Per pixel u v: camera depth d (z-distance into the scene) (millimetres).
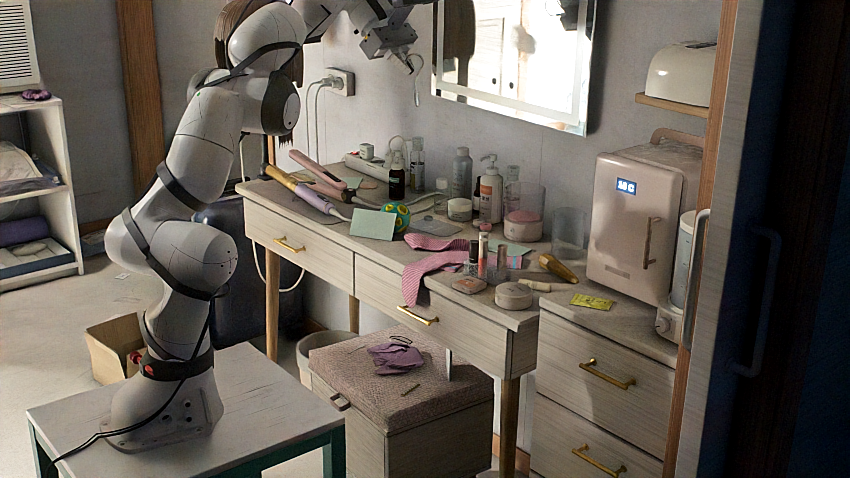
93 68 4038
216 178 1658
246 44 1749
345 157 2753
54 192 3844
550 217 2329
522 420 2588
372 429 2122
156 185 1649
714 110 1247
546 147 2285
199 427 1727
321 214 2374
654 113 2019
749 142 1152
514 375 1919
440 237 2245
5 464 2625
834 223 1239
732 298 1238
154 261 1611
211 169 1648
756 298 1263
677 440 1426
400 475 2127
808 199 1173
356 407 2159
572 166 2235
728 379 1298
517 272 2056
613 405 1710
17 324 3423
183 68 4304
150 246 1613
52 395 2970
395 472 2115
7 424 2813
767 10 1092
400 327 2444
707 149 1274
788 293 1225
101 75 4070
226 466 1642
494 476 2609
